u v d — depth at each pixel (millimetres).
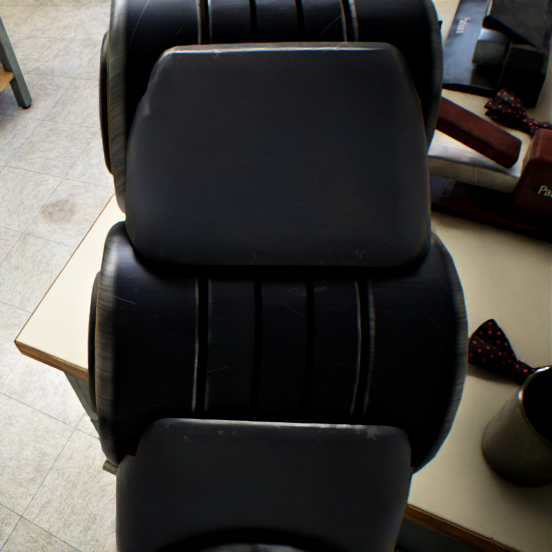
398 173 86
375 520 96
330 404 91
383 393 88
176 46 94
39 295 1941
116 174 112
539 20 621
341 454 92
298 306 90
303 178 89
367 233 87
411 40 87
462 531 479
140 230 97
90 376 110
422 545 569
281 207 90
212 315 93
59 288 757
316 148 89
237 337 92
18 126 2445
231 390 94
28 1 3007
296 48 90
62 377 1755
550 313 534
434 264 88
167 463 100
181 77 94
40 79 2575
